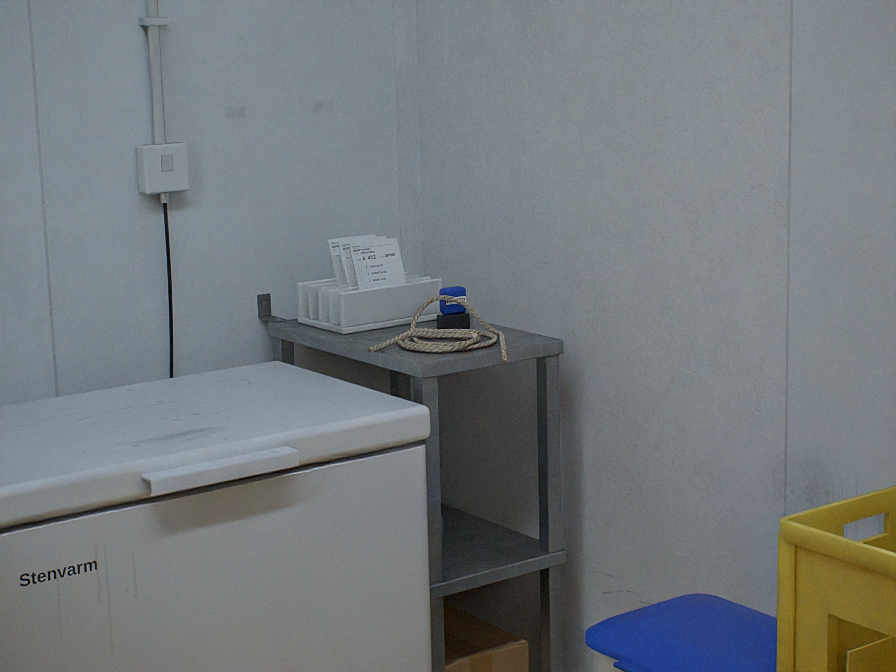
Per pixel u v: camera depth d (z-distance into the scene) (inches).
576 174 116.08
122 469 93.85
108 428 102.06
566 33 114.96
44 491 91.19
